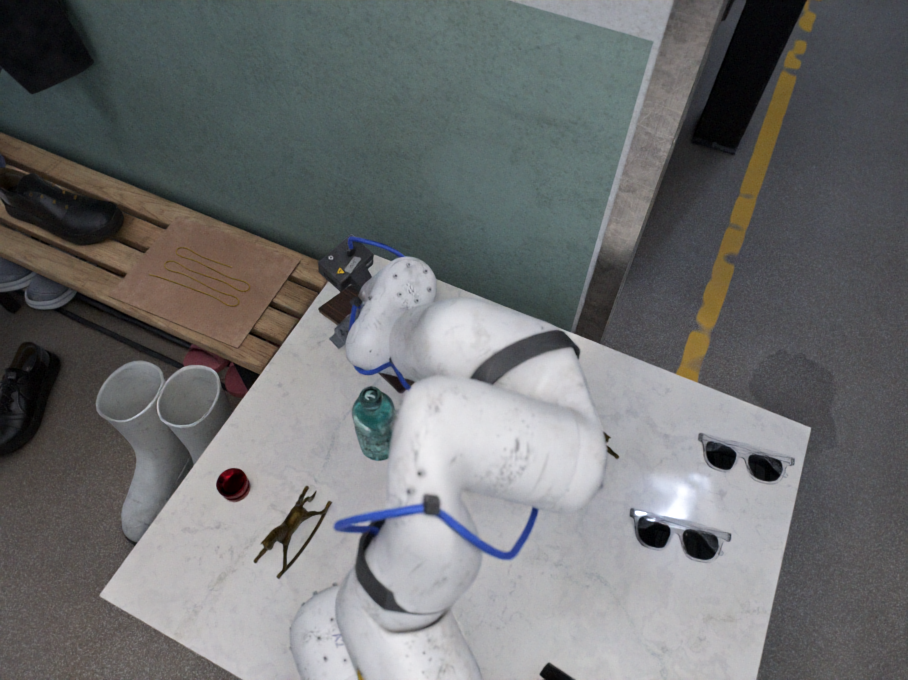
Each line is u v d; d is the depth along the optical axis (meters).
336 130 1.227
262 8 1.077
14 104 1.687
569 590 0.965
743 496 1.041
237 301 1.528
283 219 1.548
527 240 1.230
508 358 0.583
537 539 1.003
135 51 1.307
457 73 1.006
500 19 0.905
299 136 1.287
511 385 0.605
